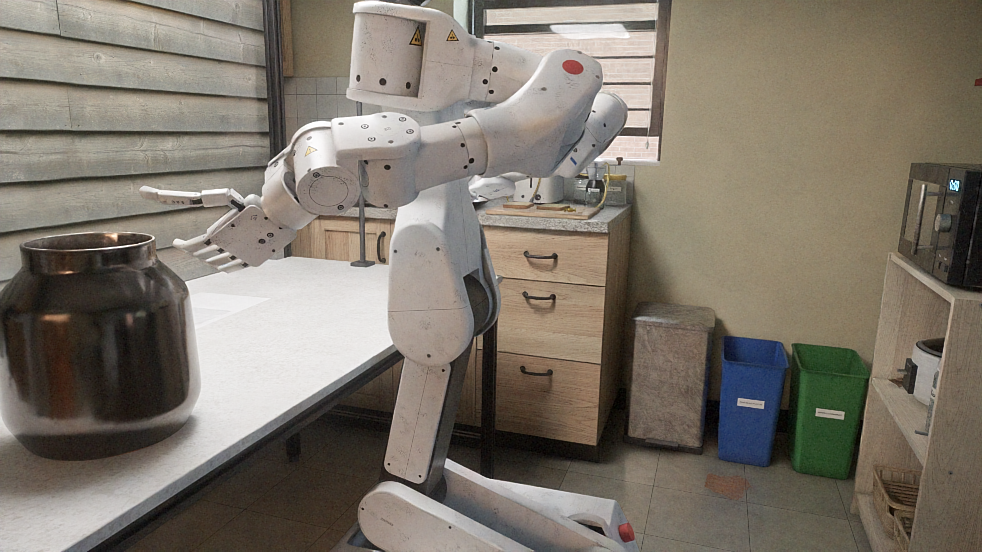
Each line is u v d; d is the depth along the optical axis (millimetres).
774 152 2587
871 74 2435
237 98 2065
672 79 2650
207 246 884
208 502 2188
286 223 848
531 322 2385
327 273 2073
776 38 2508
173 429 949
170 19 1794
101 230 1650
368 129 824
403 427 1312
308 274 2054
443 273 1162
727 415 2483
